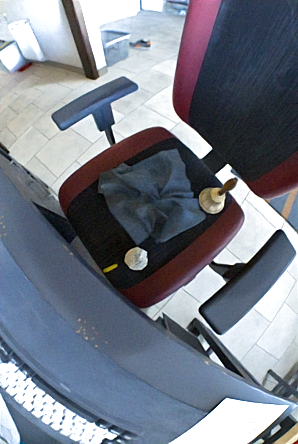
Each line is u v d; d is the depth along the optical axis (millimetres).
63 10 587
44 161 1096
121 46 1171
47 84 1324
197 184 508
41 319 197
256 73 221
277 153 305
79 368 180
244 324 826
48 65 1439
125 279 461
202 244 459
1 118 1259
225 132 398
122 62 1343
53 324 196
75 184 510
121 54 1272
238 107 313
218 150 471
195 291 888
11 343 174
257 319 826
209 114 400
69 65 1263
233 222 463
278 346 764
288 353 737
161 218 468
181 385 173
